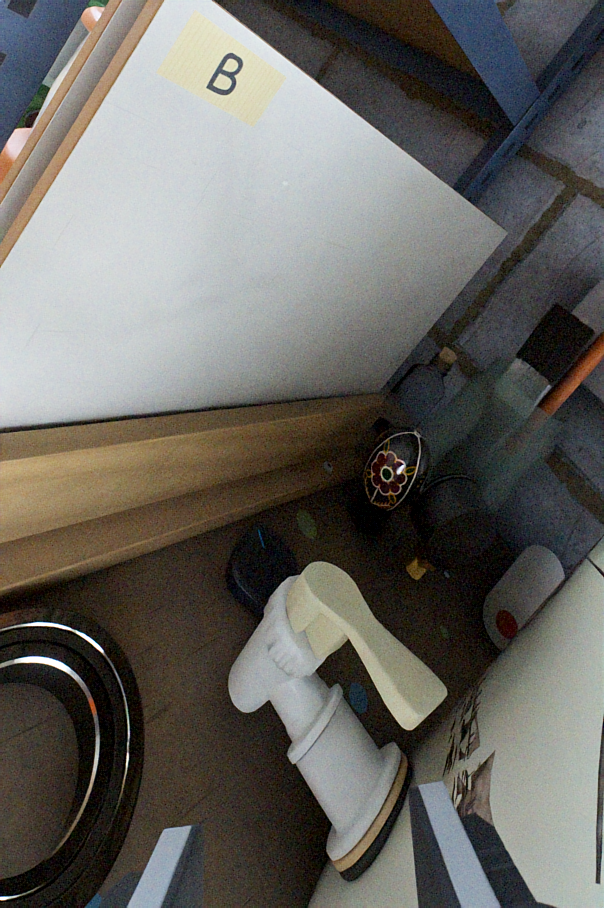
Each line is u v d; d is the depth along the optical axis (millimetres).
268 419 244
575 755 103
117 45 135
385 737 208
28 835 125
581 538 381
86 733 146
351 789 147
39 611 159
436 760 146
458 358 481
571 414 408
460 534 285
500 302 471
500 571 362
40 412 163
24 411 158
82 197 128
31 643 151
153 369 186
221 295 185
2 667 143
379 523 300
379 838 137
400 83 635
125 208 138
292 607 163
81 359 160
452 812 77
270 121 151
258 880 146
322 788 148
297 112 156
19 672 148
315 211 190
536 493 407
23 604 168
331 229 204
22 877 109
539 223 471
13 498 159
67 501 178
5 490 155
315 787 149
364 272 242
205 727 172
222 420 223
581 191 456
